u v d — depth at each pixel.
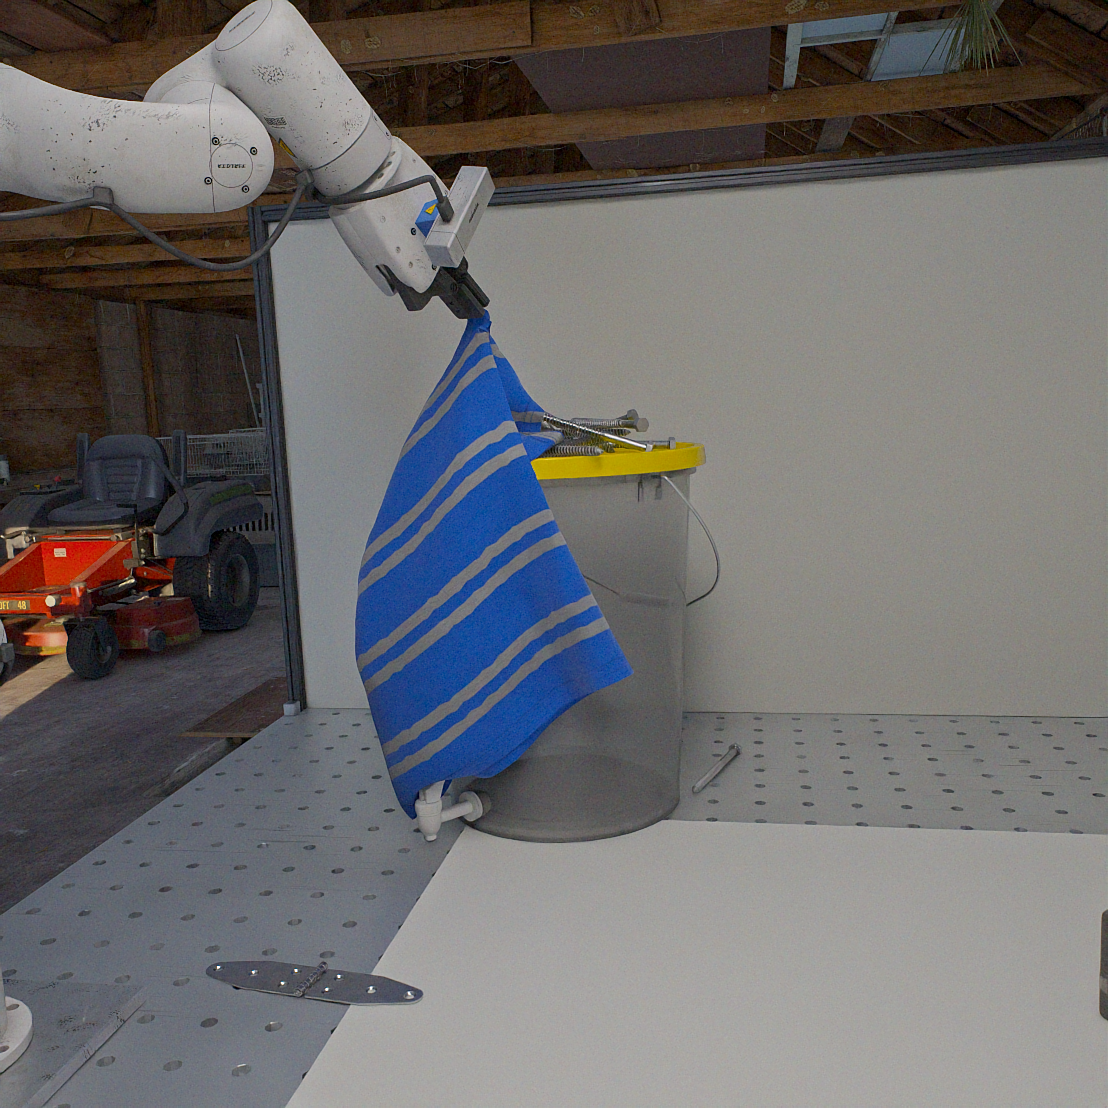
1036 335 1.346
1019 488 1.377
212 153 0.755
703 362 1.421
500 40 3.193
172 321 10.664
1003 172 1.324
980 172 1.328
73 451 9.001
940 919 0.897
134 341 10.008
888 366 1.382
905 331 1.372
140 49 3.392
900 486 1.402
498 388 1.001
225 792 1.265
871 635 1.438
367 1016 0.791
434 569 1.001
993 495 1.384
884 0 3.020
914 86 4.151
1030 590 1.394
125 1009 0.799
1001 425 1.369
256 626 6.559
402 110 5.790
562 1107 0.681
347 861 1.060
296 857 1.074
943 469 1.389
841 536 1.425
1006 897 0.931
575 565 0.979
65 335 8.925
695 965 0.840
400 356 1.492
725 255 1.396
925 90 4.145
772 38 5.915
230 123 0.756
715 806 1.158
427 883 1.004
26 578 5.990
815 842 1.055
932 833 1.066
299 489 1.549
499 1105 0.686
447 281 0.971
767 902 0.937
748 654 1.471
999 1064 0.707
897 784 1.200
